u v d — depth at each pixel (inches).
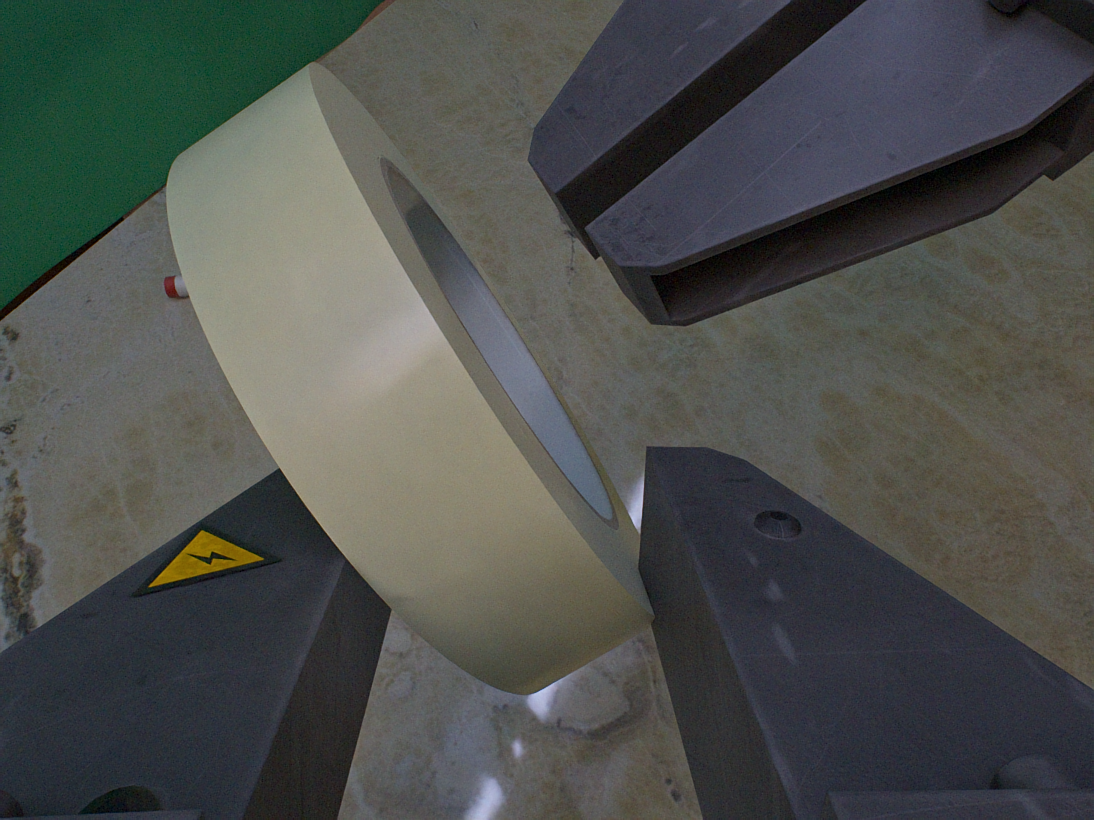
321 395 3.25
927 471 19.63
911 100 4.30
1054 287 23.34
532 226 24.56
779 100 4.60
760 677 2.67
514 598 3.63
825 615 3.03
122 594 3.12
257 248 3.39
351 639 3.49
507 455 3.29
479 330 6.92
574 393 20.88
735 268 5.29
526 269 23.48
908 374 21.39
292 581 3.21
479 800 15.24
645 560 4.66
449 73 29.27
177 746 2.35
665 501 4.02
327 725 3.04
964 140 4.12
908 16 4.47
